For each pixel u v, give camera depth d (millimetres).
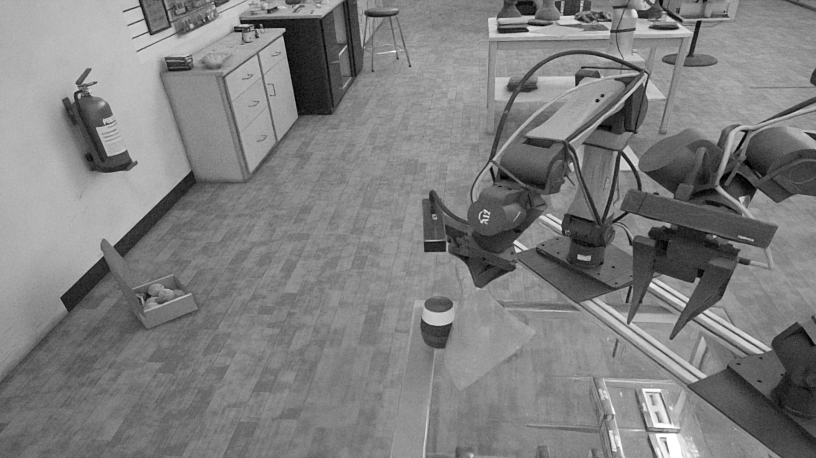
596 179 1008
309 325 2416
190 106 3378
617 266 1140
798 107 610
